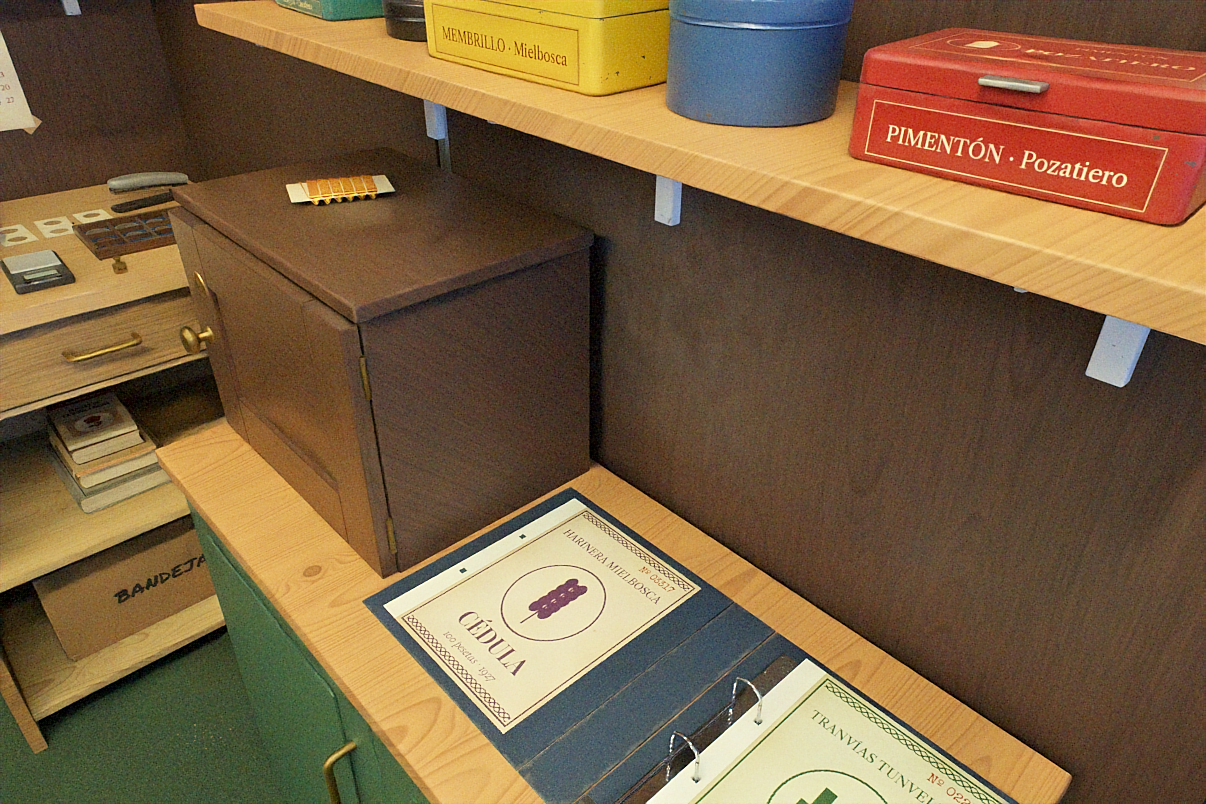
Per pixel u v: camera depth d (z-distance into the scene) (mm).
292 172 1023
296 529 950
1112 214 381
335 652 802
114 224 1531
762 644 810
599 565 899
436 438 848
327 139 1331
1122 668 654
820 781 682
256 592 1001
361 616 840
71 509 1598
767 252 761
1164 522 591
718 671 782
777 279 763
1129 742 673
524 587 870
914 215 385
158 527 1670
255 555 914
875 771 691
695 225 814
